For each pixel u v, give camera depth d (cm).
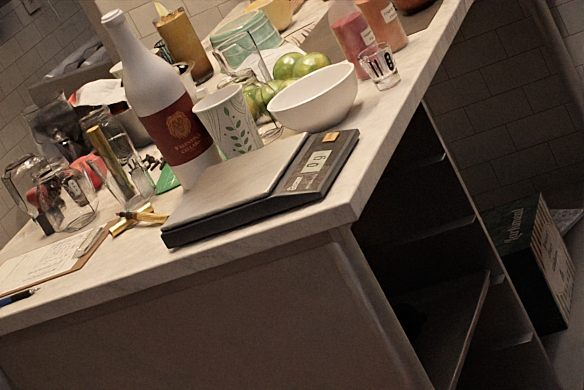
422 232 222.7
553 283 255.7
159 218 187.5
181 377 189.0
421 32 214.8
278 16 263.5
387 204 223.1
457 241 222.5
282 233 166.0
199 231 172.6
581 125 301.4
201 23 328.0
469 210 219.1
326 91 186.1
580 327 253.1
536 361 229.2
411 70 198.0
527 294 253.6
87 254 191.9
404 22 225.3
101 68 420.0
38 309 183.6
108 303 184.9
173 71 191.1
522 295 253.9
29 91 434.4
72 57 447.7
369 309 173.1
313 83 198.9
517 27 304.8
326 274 173.5
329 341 178.5
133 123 233.0
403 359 175.7
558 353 248.5
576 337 250.5
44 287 188.6
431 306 224.2
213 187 179.5
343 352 178.7
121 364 191.2
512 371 231.6
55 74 436.9
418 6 226.4
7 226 443.7
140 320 186.3
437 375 202.1
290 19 266.1
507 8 303.4
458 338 209.5
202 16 327.0
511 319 226.6
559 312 253.6
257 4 270.7
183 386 189.7
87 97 232.7
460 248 223.0
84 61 430.1
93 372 193.5
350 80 188.8
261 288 177.6
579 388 234.4
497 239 258.8
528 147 318.2
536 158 318.9
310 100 186.1
